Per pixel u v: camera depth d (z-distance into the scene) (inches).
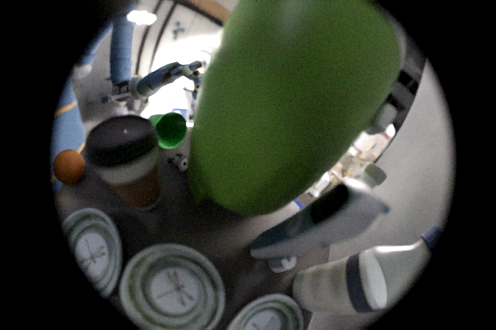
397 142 5.83
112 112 27.84
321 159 2.07
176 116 6.62
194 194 4.43
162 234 2.74
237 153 2.19
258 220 5.93
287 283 2.90
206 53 70.25
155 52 38.23
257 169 2.28
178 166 5.27
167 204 3.91
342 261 2.14
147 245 1.99
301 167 2.17
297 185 2.68
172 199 4.28
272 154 2.01
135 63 32.16
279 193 2.81
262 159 2.11
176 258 2.16
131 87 4.82
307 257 4.57
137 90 5.55
